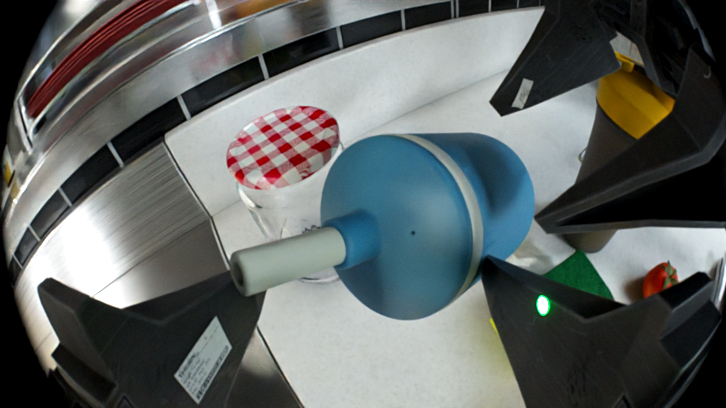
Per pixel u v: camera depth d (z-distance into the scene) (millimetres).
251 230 356
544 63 117
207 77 282
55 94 265
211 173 342
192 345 62
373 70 393
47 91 241
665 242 261
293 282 305
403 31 396
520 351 75
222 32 262
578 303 58
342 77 373
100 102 216
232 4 383
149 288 308
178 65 253
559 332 59
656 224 64
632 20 64
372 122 448
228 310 79
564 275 228
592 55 111
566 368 54
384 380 232
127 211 289
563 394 52
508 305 84
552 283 73
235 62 292
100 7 264
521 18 493
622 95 161
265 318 279
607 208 75
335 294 292
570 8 98
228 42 273
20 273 166
